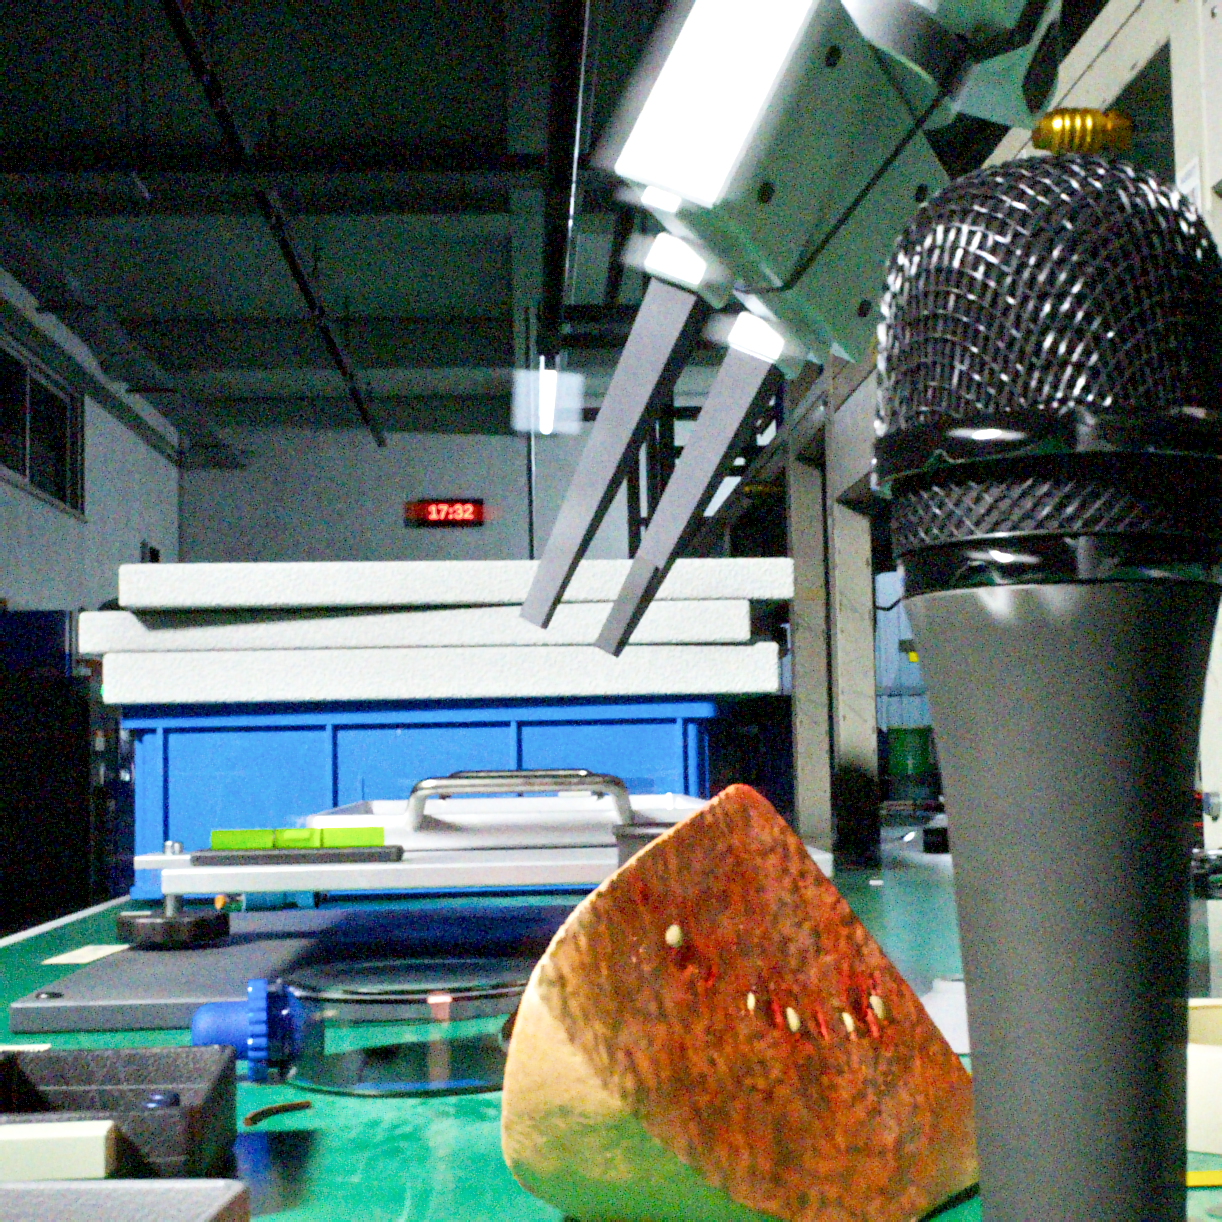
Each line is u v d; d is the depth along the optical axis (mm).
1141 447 225
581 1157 336
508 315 10497
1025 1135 233
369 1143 469
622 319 4350
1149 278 229
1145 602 228
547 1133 335
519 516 12769
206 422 11076
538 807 1018
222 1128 430
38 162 5939
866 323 594
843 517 1905
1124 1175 230
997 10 518
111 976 746
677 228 502
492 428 12804
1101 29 1015
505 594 1262
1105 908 230
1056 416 226
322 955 809
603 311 4139
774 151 494
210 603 1242
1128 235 229
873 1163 375
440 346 10505
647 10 6221
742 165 482
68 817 7571
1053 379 228
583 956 330
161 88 6851
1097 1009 230
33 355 9034
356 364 10474
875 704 1894
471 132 7403
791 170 506
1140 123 989
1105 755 230
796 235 526
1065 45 2293
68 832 7567
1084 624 228
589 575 1269
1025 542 229
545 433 5605
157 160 5958
